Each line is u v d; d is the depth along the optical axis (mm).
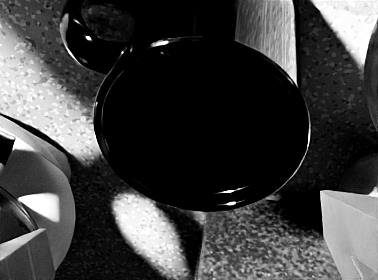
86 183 472
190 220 482
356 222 132
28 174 415
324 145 434
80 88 428
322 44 394
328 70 404
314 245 437
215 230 438
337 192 149
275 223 447
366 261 129
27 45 414
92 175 467
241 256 424
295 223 449
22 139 422
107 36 405
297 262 425
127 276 520
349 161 439
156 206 477
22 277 139
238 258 423
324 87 410
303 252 432
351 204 136
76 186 474
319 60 400
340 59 399
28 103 438
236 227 441
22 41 413
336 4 380
